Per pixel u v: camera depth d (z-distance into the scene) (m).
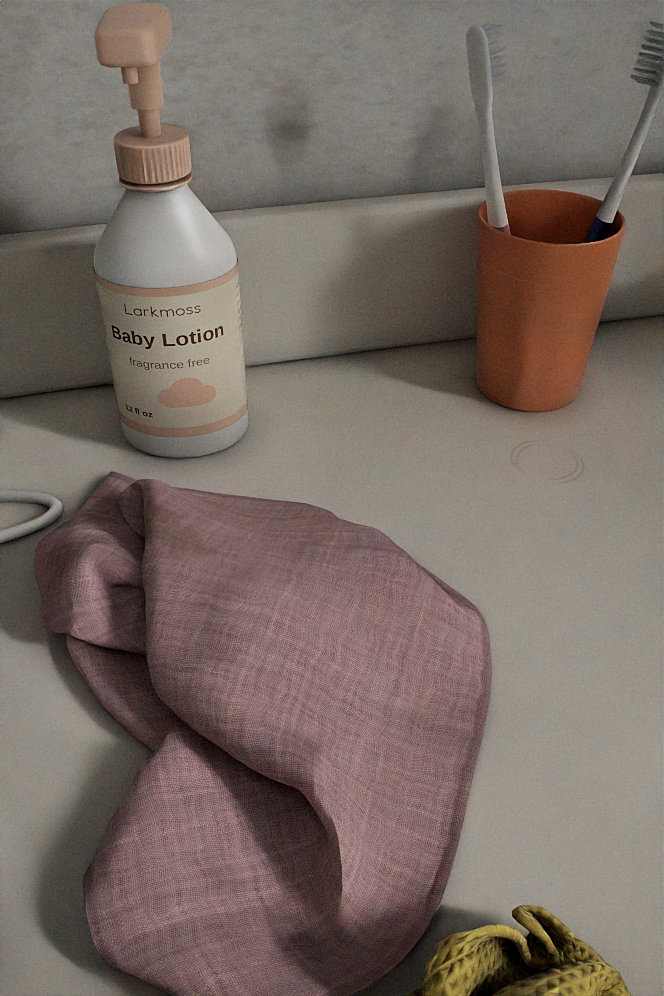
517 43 0.478
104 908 0.270
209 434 0.460
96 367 0.512
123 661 0.358
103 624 0.353
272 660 0.328
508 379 0.491
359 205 0.496
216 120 0.467
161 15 0.350
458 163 0.512
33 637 0.374
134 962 0.259
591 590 0.394
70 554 0.371
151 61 0.337
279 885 0.289
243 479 0.455
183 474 0.458
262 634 0.332
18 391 0.509
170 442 0.459
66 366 0.507
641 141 0.437
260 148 0.481
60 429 0.489
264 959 0.261
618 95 0.509
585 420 0.495
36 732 0.337
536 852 0.299
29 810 0.312
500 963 0.256
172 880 0.279
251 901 0.282
